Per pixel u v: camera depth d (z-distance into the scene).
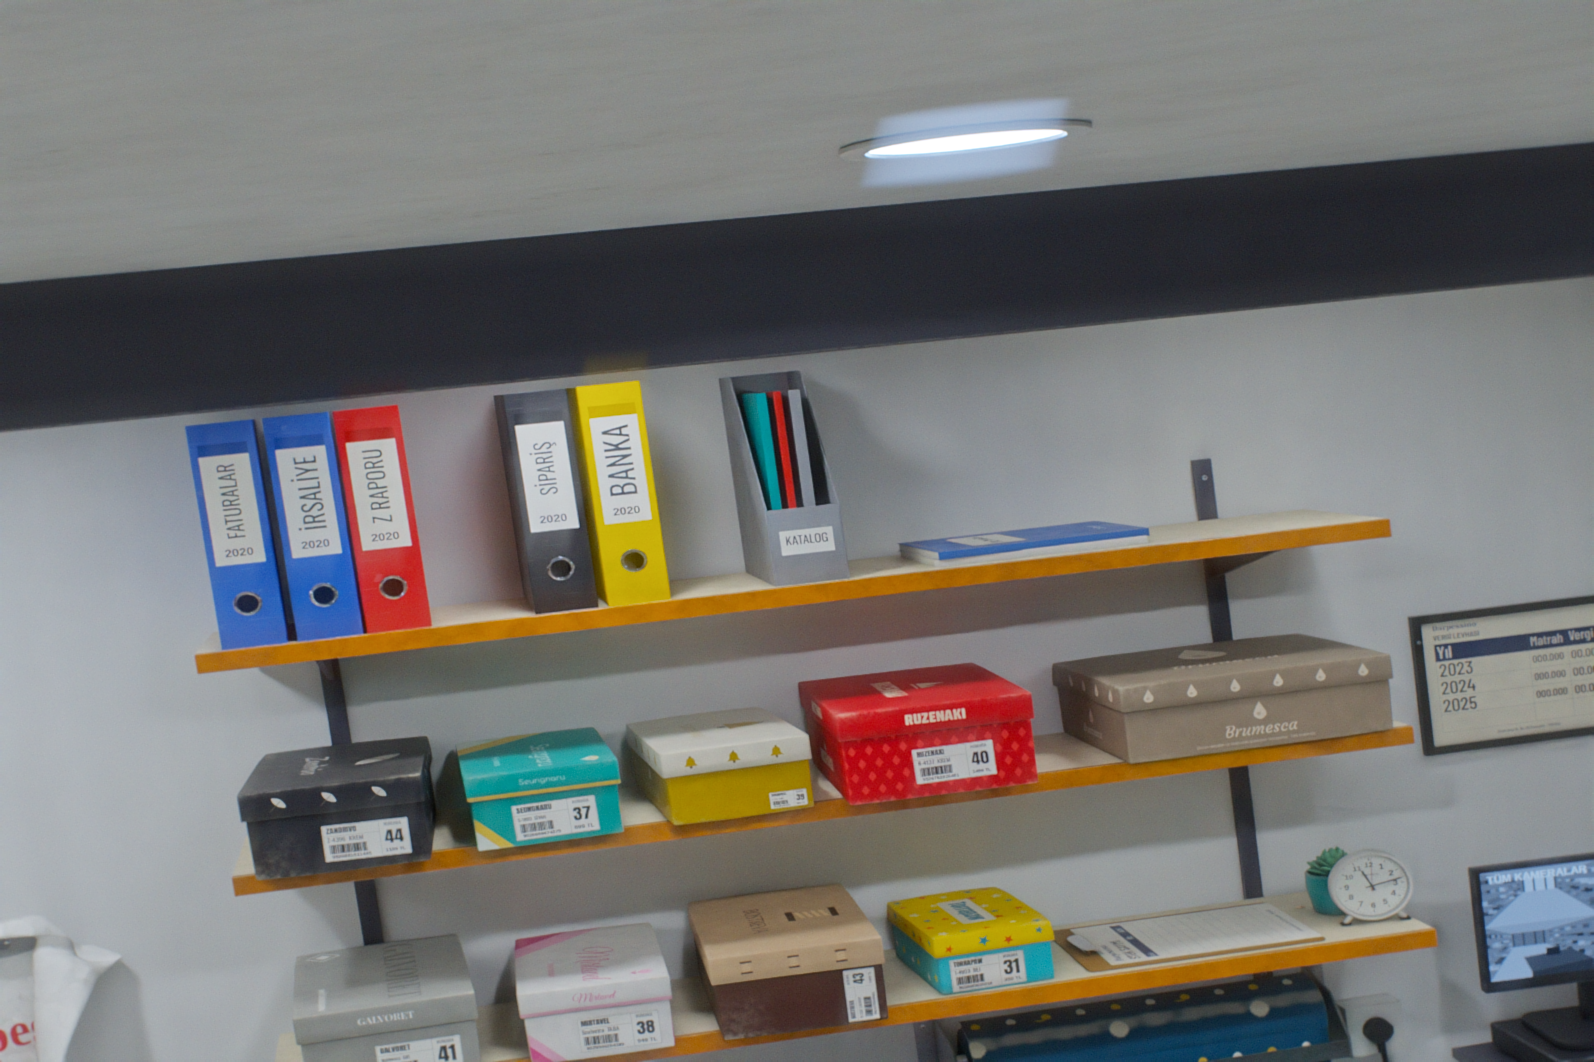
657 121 1.268
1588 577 3.387
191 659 3.073
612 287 2.118
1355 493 3.318
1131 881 3.311
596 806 2.836
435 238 2.006
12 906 3.061
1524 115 1.836
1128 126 1.585
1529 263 2.260
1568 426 3.362
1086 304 2.192
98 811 3.069
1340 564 3.323
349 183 1.444
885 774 2.873
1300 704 2.997
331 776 2.821
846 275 2.152
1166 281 2.203
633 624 3.165
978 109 1.373
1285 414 3.291
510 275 2.103
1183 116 1.551
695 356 2.136
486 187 1.565
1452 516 3.345
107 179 1.285
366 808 2.775
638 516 2.869
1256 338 3.275
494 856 2.857
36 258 1.792
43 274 1.972
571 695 3.159
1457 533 3.348
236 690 3.085
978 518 3.231
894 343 2.167
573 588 2.863
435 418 3.099
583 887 3.183
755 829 3.215
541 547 2.852
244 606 2.866
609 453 2.856
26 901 3.063
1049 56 1.151
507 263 2.101
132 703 3.065
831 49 1.046
